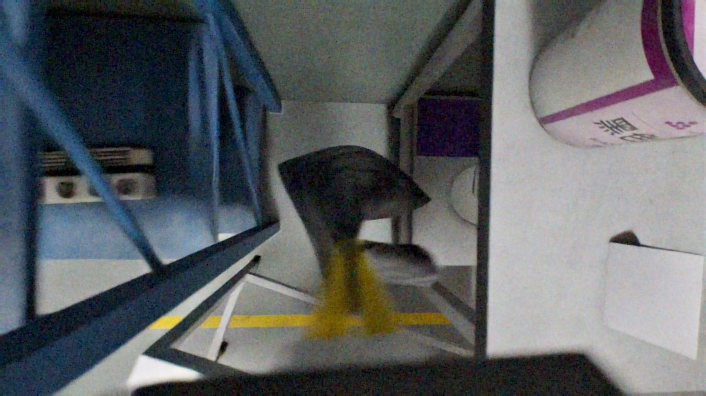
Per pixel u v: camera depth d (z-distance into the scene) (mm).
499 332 421
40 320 240
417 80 874
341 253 125
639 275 397
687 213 441
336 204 241
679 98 258
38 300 248
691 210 442
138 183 579
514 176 420
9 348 197
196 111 626
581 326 430
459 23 592
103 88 612
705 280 445
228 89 620
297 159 522
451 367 53
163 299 348
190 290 416
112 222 616
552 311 427
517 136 420
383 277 183
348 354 71
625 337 436
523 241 422
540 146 423
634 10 269
